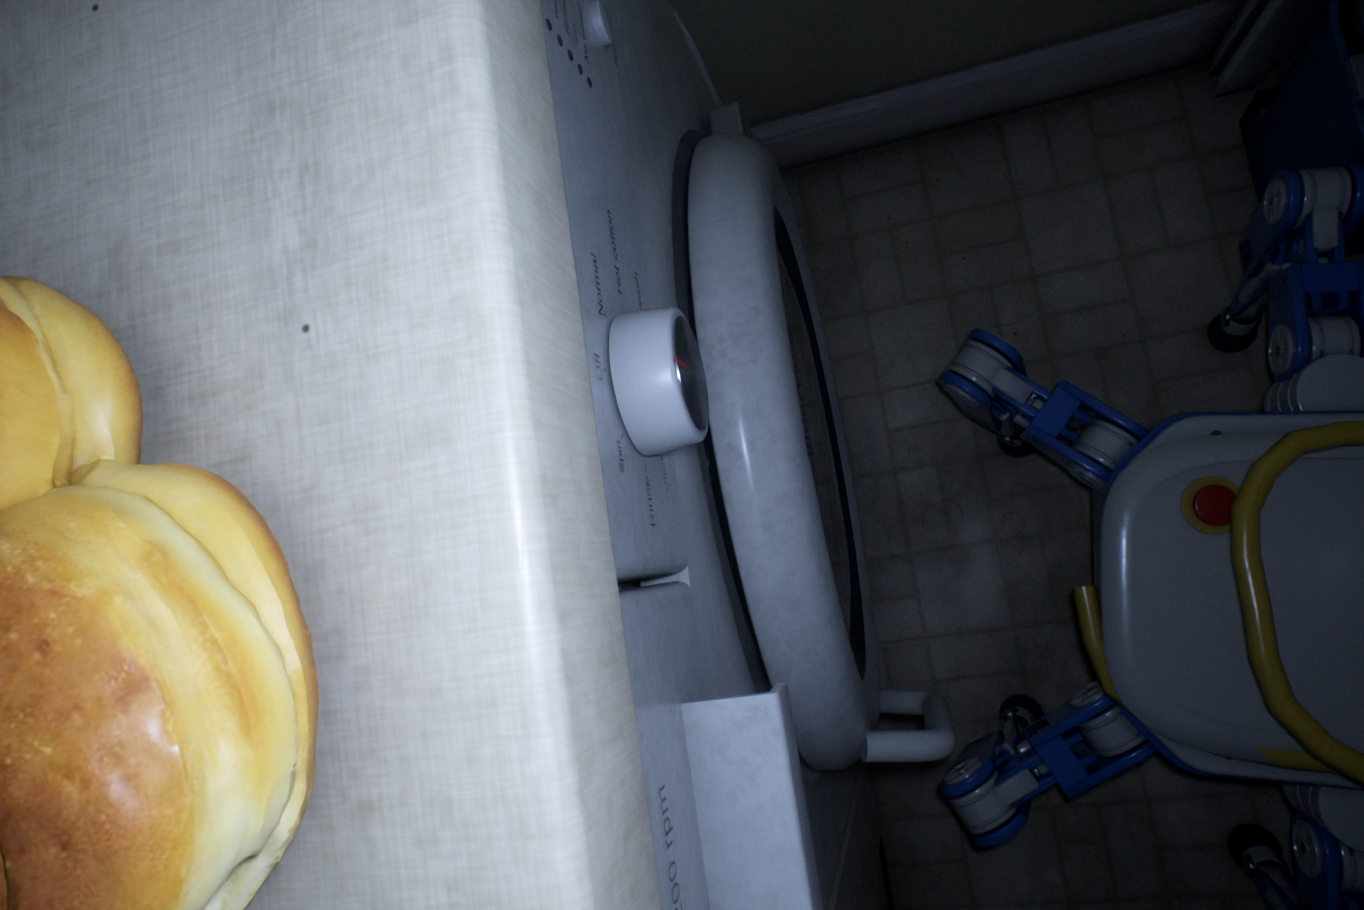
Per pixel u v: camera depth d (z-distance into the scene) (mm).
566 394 181
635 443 289
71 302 172
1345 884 664
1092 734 726
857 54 896
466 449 158
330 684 161
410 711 155
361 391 166
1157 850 915
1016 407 774
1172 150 988
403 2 173
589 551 177
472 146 166
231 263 178
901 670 1005
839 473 779
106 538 137
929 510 1017
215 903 151
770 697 283
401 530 160
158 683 127
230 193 180
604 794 161
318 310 171
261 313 174
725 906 279
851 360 1061
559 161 204
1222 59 952
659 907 178
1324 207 720
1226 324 902
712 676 354
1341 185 716
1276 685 594
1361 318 702
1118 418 738
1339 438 615
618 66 390
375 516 162
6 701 121
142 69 191
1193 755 673
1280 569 671
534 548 155
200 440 175
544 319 176
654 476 311
